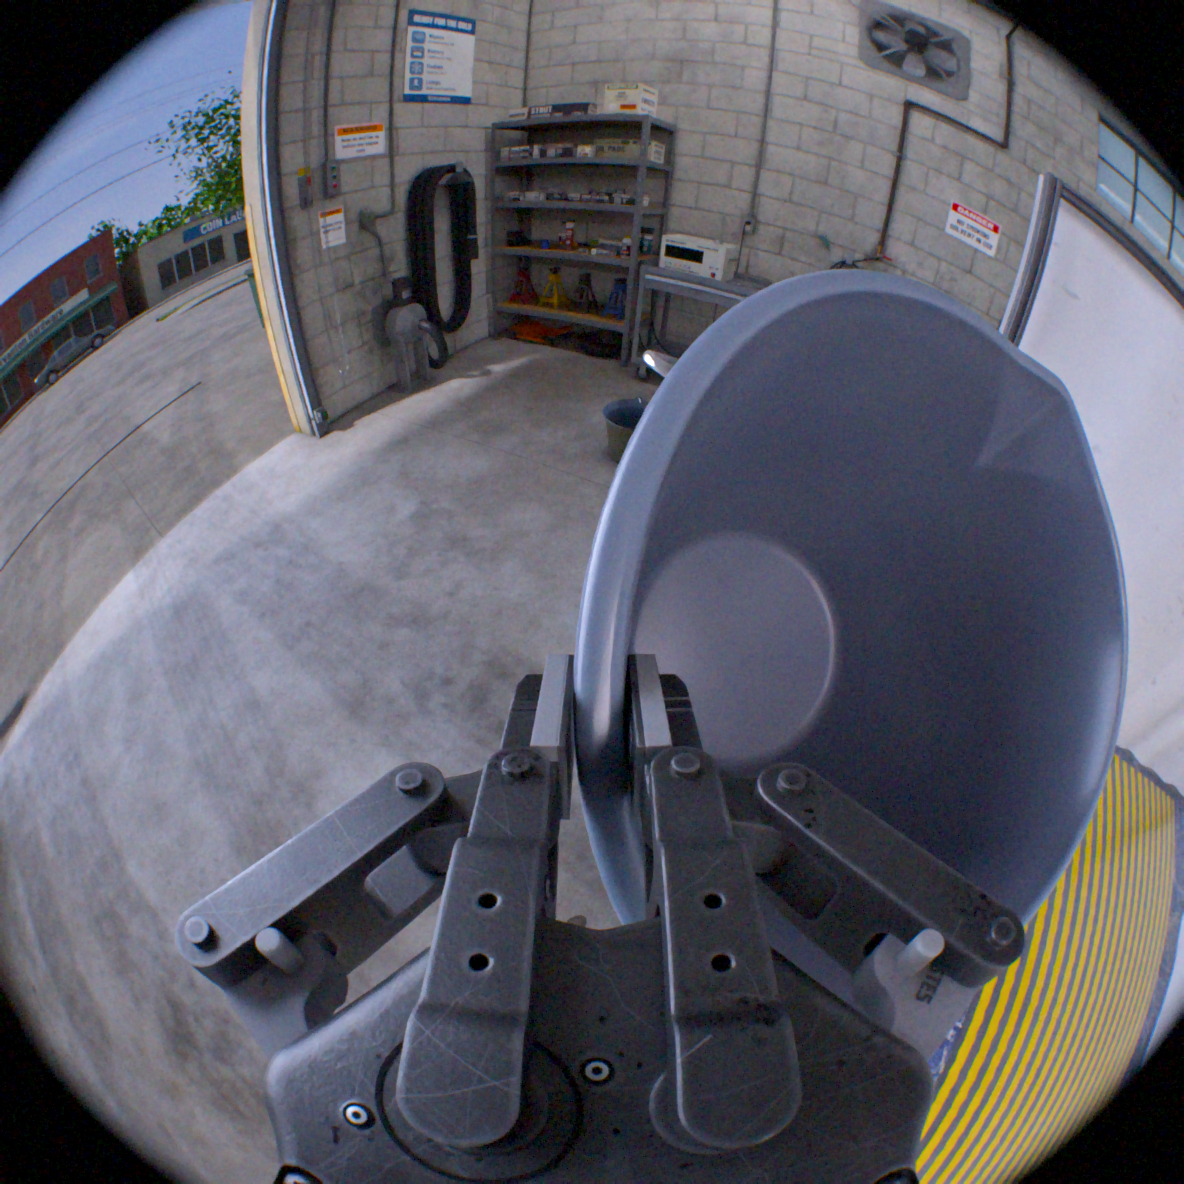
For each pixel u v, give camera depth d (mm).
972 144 954
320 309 1927
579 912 1008
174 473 2155
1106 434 290
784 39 990
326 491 1997
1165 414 194
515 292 3027
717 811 68
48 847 648
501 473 2105
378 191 1725
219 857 934
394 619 1552
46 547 1690
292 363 1953
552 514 1935
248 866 944
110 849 798
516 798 72
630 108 1623
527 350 3134
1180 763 330
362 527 1841
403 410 2503
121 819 888
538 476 2100
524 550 1793
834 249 2062
